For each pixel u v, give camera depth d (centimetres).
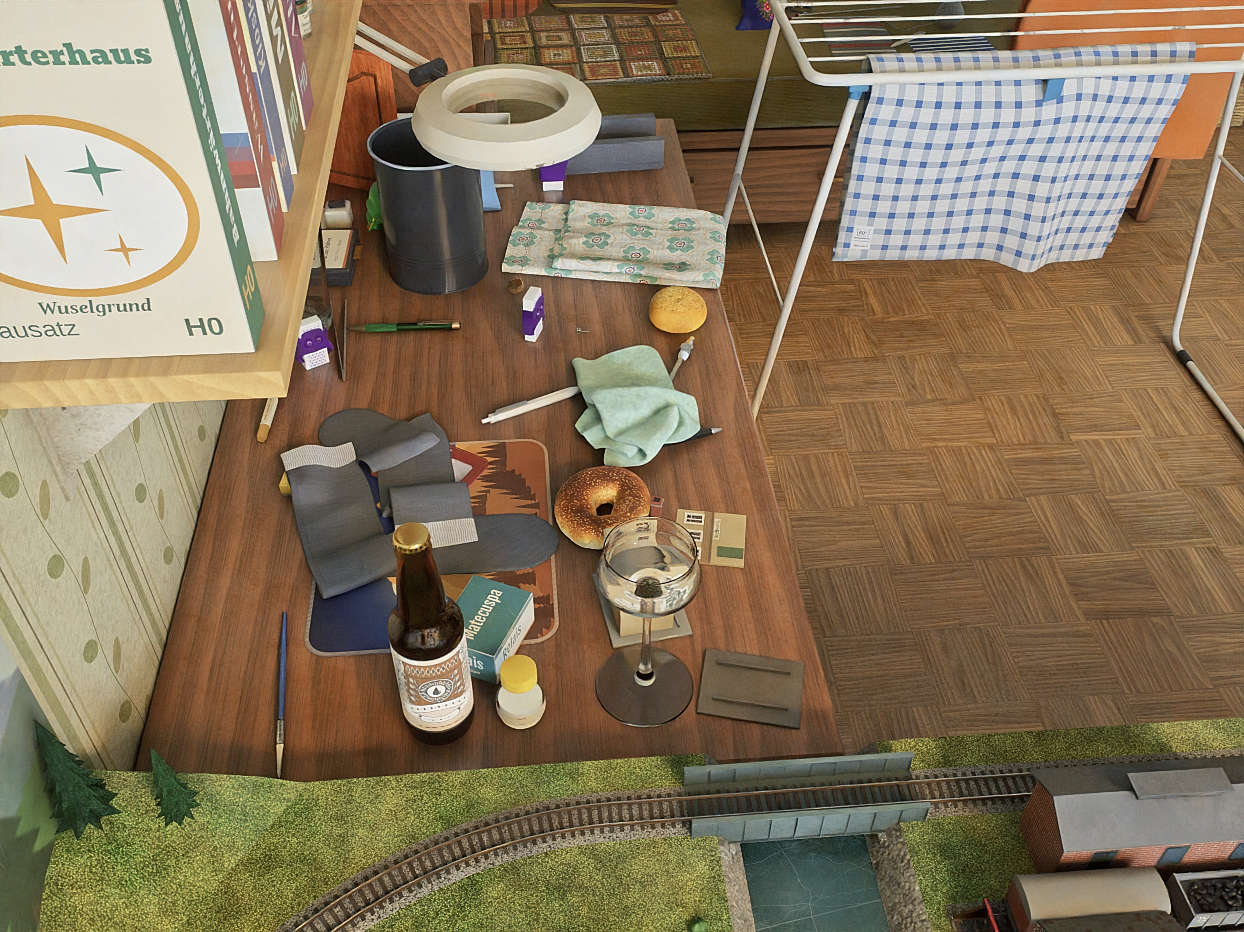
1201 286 285.2
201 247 64.5
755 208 295.2
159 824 82.7
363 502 118.1
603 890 82.8
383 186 138.8
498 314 143.7
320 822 86.5
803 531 221.5
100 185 61.5
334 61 100.4
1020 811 87.9
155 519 104.9
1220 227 305.8
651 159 170.4
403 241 142.4
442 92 119.6
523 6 288.2
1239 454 239.5
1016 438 242.4
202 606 108.3
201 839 83.7
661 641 105.9
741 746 97.7
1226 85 214.7
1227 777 80.0
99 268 64.8
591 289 148.1
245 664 103.4
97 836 80.4
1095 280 286.8
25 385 67.5
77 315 66.8
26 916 74.9
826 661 198.5
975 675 196.8
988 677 196.5
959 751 91.8
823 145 286.6
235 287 66.4
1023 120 165.0
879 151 168.2
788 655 104.9
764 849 88.4
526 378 134.3
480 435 126.8
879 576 213.2
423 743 97.5
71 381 67.6
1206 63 163.0
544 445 125.7
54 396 68.2
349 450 123.6
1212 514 226.3
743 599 109.7
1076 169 172.9
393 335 140.2
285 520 116.8
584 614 108.1
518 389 132.8
